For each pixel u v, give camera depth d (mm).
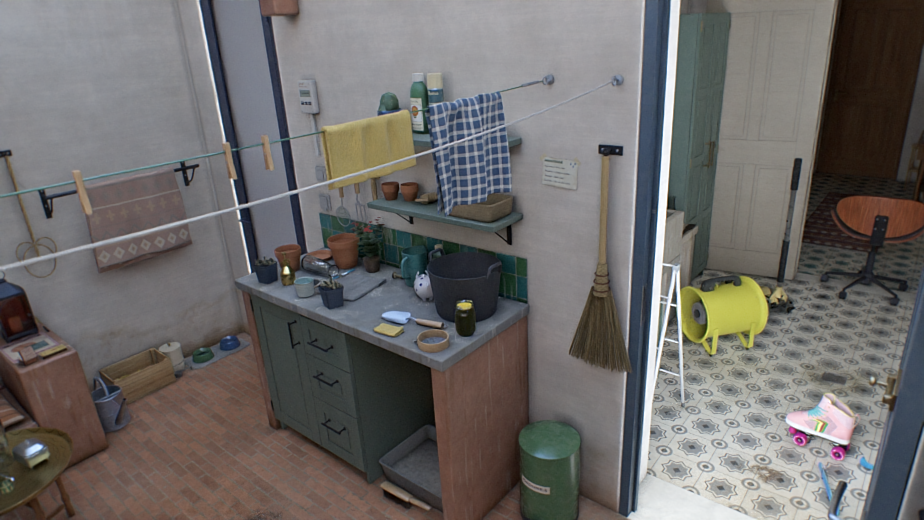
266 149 1250
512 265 2429
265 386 3077
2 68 2908
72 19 3101
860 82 7094
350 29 2618
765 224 4545
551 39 2012
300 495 2696
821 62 4010
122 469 2926
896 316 3949
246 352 3998
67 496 2606
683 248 4128
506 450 2548
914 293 4254
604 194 2013
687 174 4019
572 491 2376
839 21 7037
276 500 2674
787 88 4165
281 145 3259
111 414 3203
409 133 1560
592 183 2084
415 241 2766
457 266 2499
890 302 4090
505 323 2326
